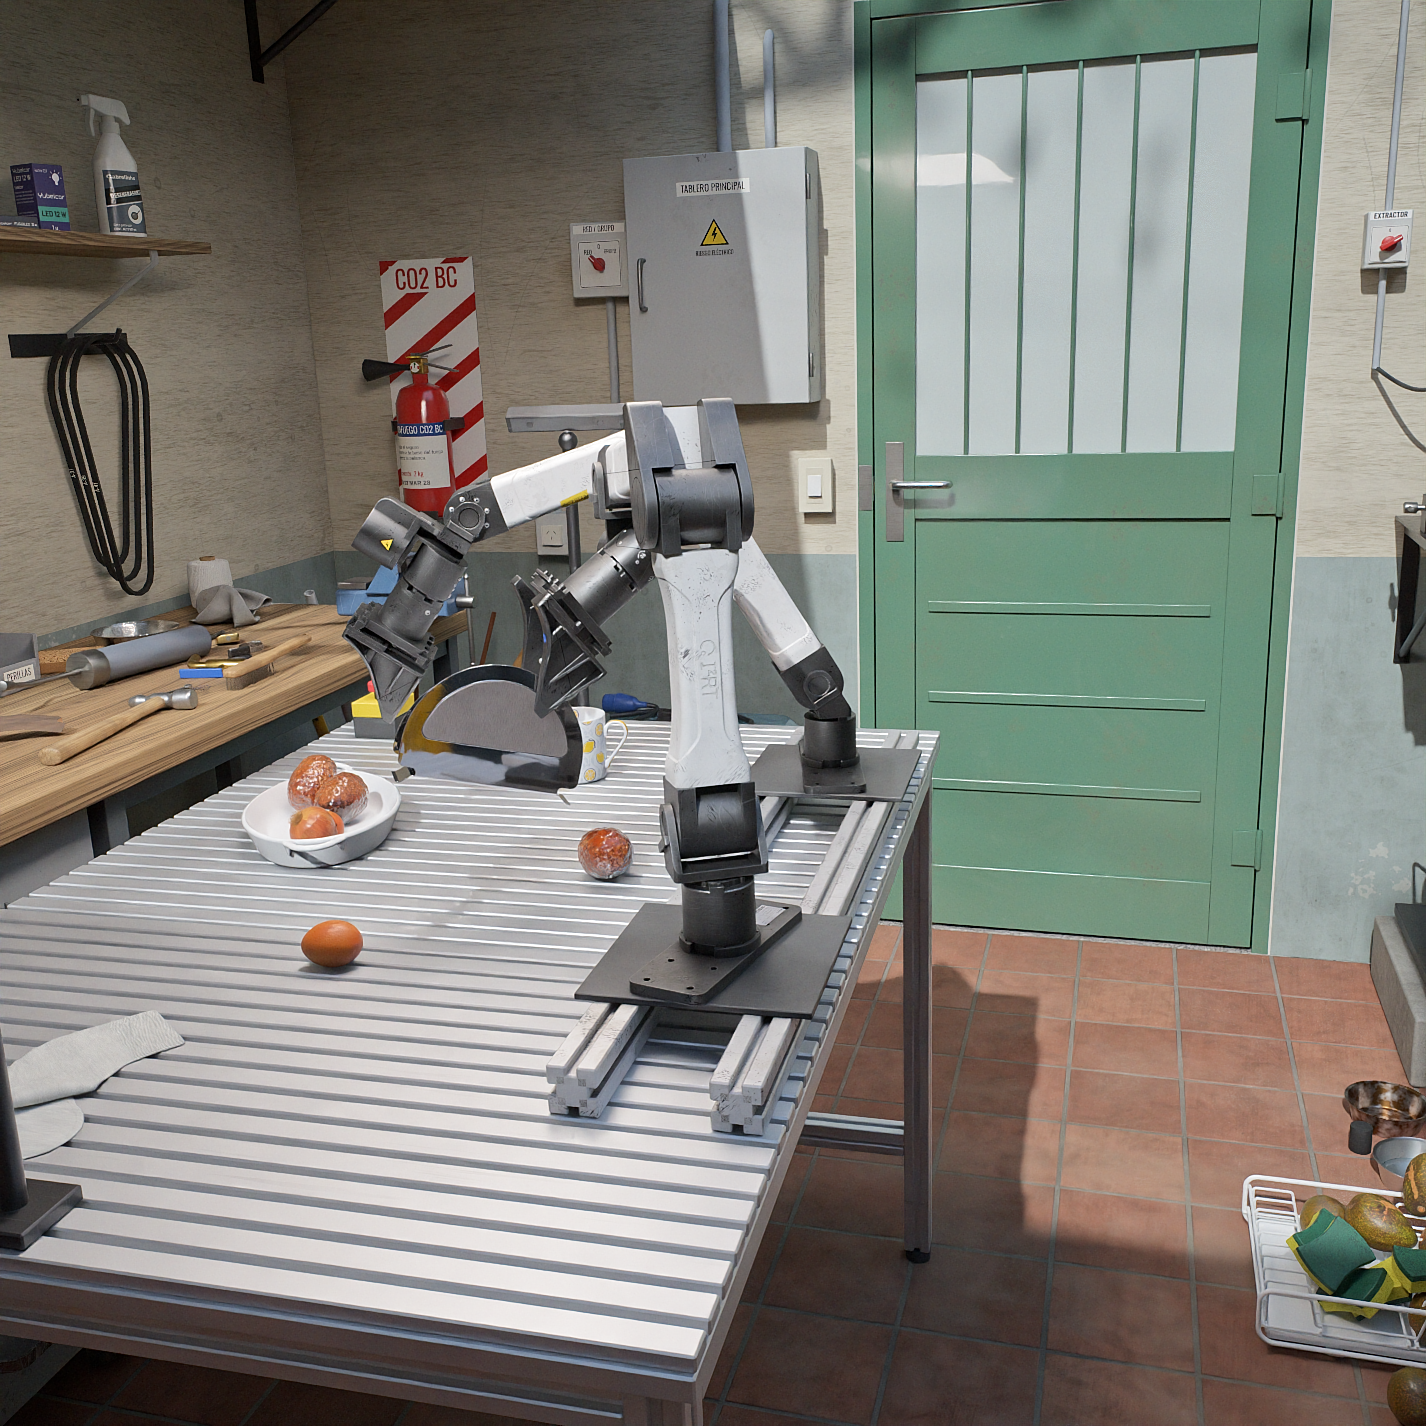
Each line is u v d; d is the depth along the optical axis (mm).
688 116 3171
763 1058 1076
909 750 1817
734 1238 932
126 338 2895
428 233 3402
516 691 1414
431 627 2776
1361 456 2968
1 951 1435
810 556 3340
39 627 2700
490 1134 1064
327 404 3585
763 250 3075
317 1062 1181
